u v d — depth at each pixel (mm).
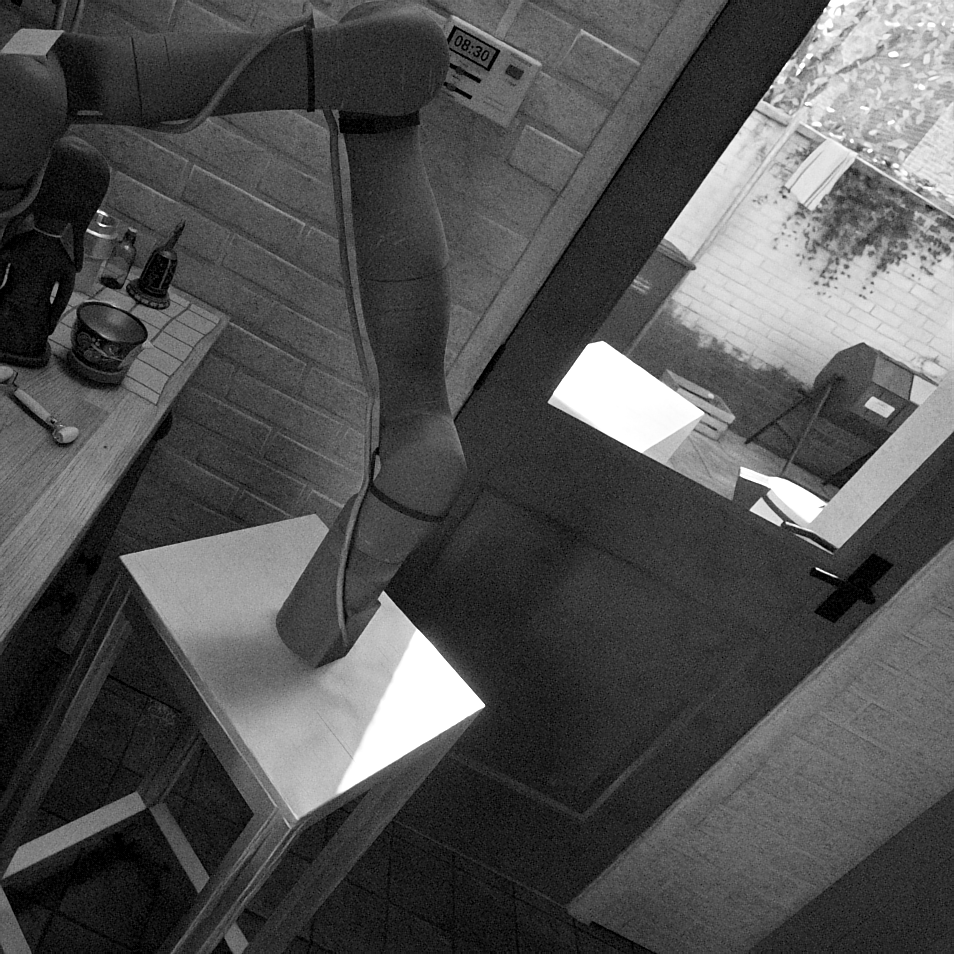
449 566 1655
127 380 1176
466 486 1574
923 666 1559
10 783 1215
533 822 1867
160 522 1722
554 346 1443
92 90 720
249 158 1407
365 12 724
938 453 1415
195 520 1704
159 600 997
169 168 1436
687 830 1783
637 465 1502
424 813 1911
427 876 1853
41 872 1498
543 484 1547
